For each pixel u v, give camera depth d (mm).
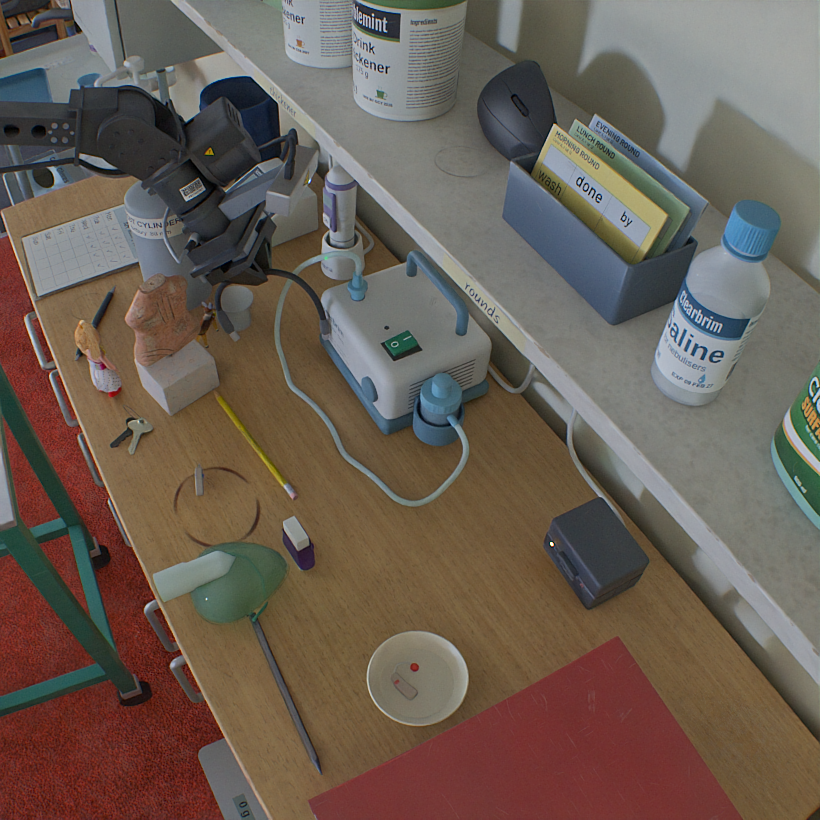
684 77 556
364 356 852
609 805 610
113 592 1671
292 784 655
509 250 525
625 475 857
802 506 399
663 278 471
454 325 876
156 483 844
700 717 704
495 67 694
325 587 778
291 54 682
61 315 999
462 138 611
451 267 522
